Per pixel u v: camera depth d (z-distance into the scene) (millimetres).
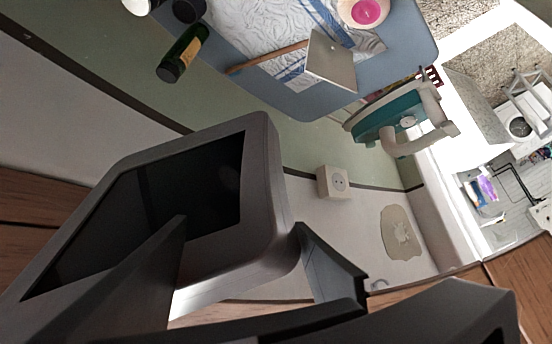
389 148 402
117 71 96
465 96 1677
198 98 219
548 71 2967
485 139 1313
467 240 1310
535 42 2257
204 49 214
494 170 2810
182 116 177
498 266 71
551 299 51
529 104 2918
